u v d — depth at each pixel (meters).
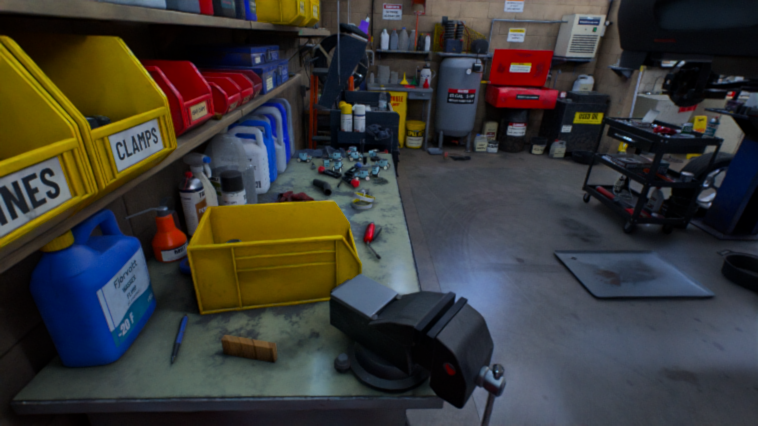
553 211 3.717
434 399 0.677
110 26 0.899
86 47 0.471
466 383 0.570
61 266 0.622
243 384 0.683
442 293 0.682
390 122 2.318
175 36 1.072
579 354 2.021
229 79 0.945
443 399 0.612
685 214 3.189
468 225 3.365
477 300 2.400
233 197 1.064
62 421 0.782
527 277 2.657
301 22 1.429
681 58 1.832
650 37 1.712
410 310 0.652
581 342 2.103
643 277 2.713
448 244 3.039
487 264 2.791
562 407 1.725
